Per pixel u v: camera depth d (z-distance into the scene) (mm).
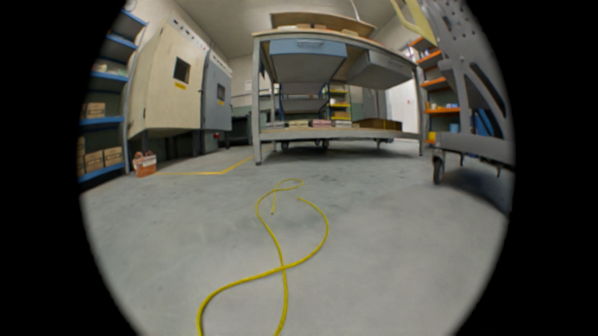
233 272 114
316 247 162
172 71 738
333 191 347
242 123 3920
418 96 711
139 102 480
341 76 1260
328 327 57
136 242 72
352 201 280
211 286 86
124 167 546
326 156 951
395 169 492
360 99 3916
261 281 109
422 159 649
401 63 651
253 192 363
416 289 54
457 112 706
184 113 1077
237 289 93
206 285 85
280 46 633
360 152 1099
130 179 381
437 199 186
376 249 135
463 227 67
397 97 3635
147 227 123
